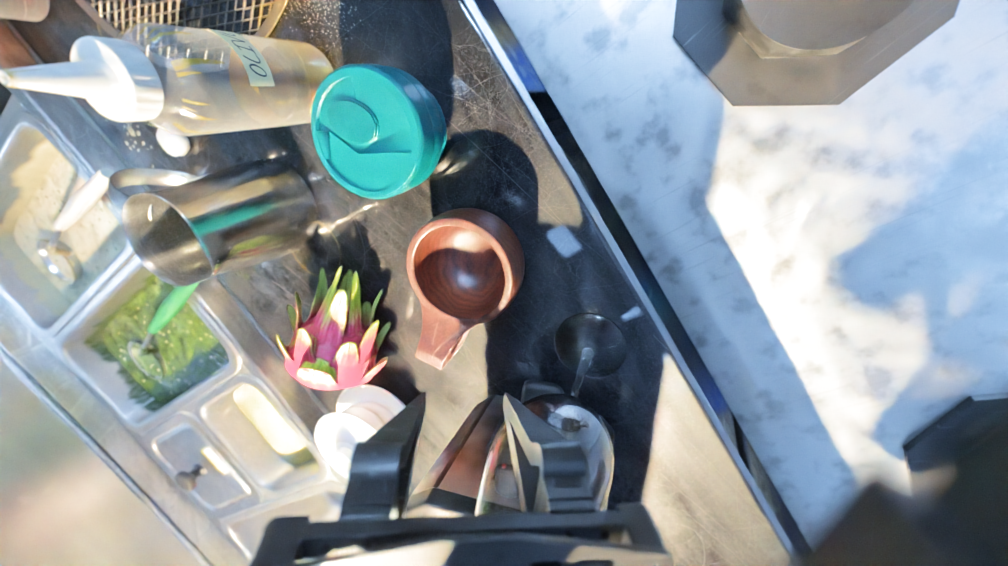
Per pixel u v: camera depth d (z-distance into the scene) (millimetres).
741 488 450
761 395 530
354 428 486
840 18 316
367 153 362
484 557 154
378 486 181
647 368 429
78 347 672
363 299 501
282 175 443
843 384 496
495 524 173
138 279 569
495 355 476
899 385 479
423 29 368
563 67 456
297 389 580
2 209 608
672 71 428
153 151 507
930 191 406
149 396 716
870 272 445
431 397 528
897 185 411
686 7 398
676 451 456
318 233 483
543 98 665
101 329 679
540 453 199
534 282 429
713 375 539
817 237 447
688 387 424
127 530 665
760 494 469
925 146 395
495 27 505
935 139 391
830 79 388
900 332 459
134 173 419
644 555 165
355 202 454
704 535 487
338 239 478
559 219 397
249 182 413
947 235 415
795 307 480
